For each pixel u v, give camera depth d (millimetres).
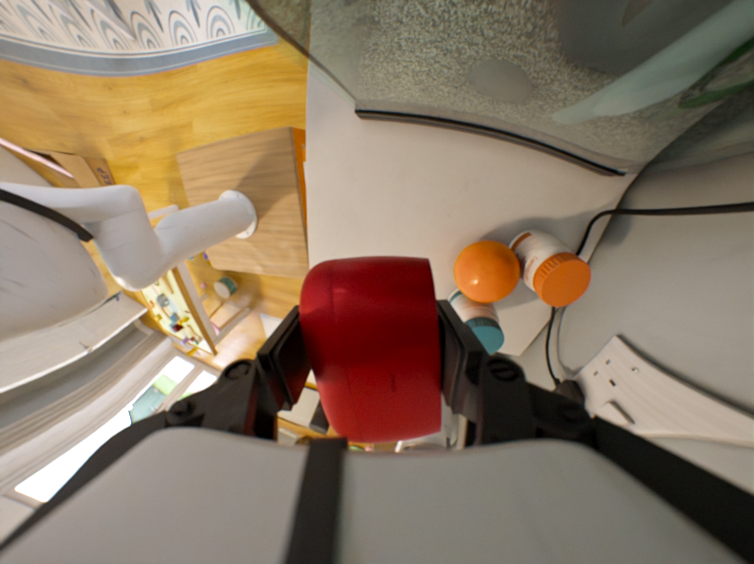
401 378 74
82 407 1629
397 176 235
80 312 176
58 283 153
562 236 215
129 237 223
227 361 2545
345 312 72
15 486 1437
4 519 1333
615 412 138
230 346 2258
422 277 71
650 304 139
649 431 122
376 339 72
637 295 151
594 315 207
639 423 126
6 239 133
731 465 107
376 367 74
